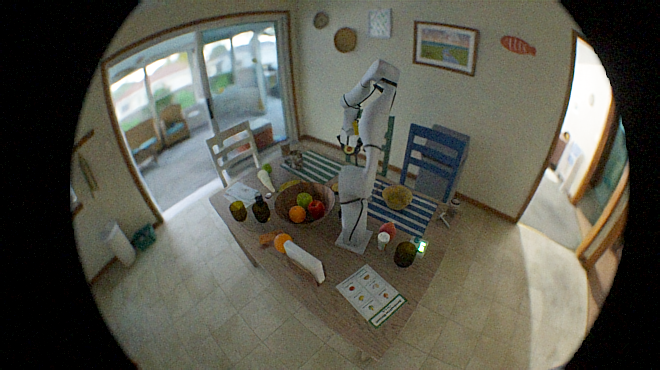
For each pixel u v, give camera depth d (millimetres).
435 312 1197
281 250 742
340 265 746
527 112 1236
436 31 1384
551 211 1860
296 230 881
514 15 834
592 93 1283
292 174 1220
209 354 852
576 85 1883
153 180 2536
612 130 1381
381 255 778
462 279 1380
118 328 600
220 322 1080
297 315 1214
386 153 1605
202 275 1371
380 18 1608
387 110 651
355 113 1020
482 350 885
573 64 666
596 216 1598
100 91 644
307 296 641
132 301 923
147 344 677
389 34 1661
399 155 2412
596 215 1615
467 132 1741
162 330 855
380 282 682
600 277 841
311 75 2600
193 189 2321
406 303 614
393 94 668
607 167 2348
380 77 664
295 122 3094
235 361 867
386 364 935
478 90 1463
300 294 646
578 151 1808
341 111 2623
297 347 1026
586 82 1430
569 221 1664
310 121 3106
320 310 602
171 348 766
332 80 2437
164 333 842
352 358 980
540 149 1284
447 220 910
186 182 2456
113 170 1081
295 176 1203
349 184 619
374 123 629
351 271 725
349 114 1016
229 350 922
